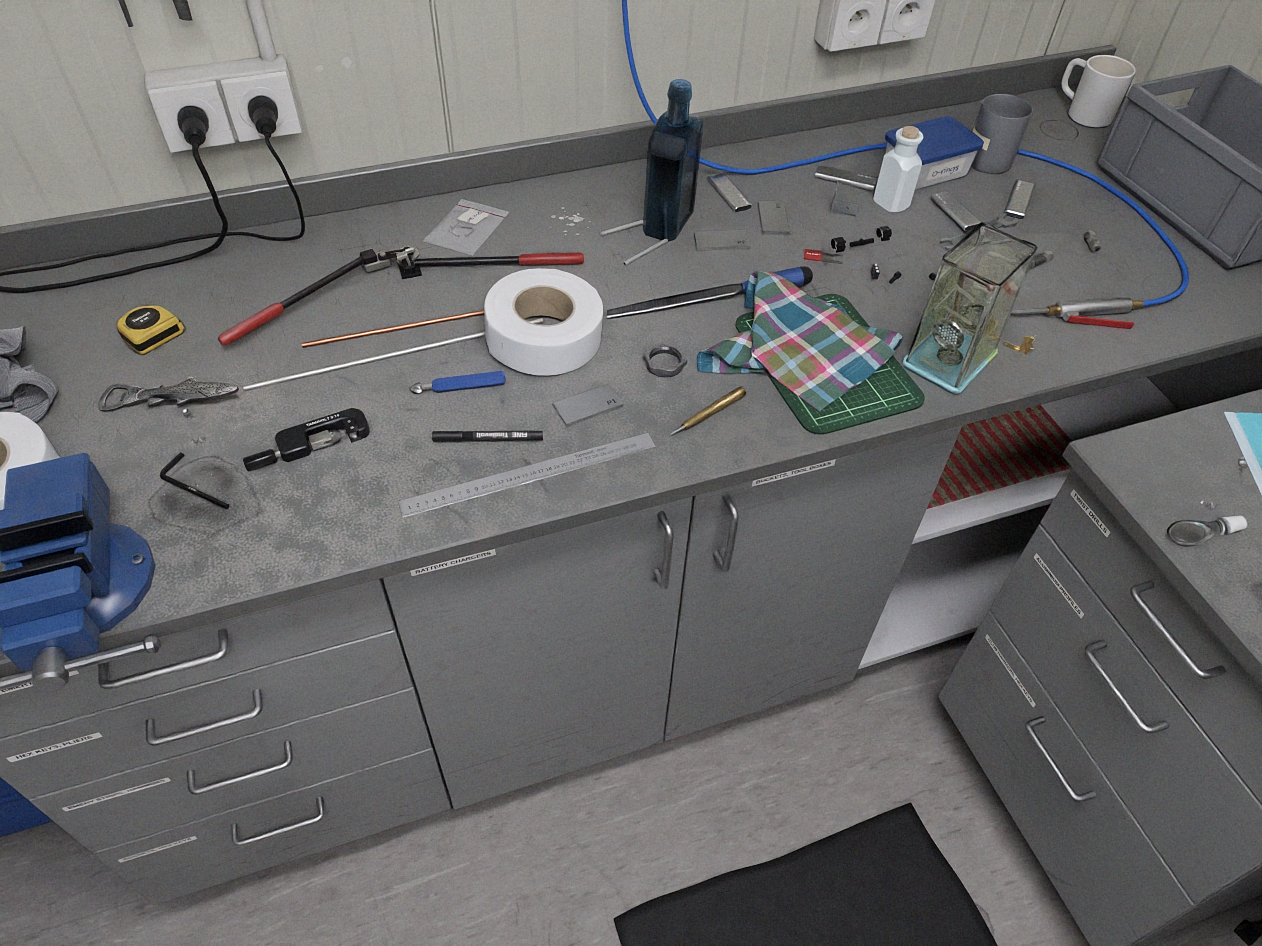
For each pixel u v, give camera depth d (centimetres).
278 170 140.8
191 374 123.1
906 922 165.3
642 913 165.1
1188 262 143.1
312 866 170.1
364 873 169.5
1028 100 173.9
